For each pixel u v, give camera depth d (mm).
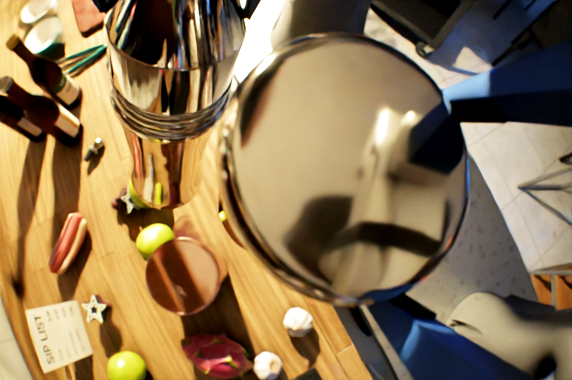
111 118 575
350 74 66
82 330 475
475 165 729
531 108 60
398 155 67
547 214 1616
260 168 59
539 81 53
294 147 61
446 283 656
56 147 552
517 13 2022
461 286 657
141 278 515
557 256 1561
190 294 406
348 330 1249
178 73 108
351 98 66
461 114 80
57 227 518
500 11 1852
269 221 58
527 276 675
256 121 60
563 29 1203
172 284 406
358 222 63
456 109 78
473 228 691
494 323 524
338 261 61
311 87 64
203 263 416
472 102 74
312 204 61
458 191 70
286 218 59
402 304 73
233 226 61
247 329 512
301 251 59
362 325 1174
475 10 1950
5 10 627
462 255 674
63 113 483
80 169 547
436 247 66
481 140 1677
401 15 1587
